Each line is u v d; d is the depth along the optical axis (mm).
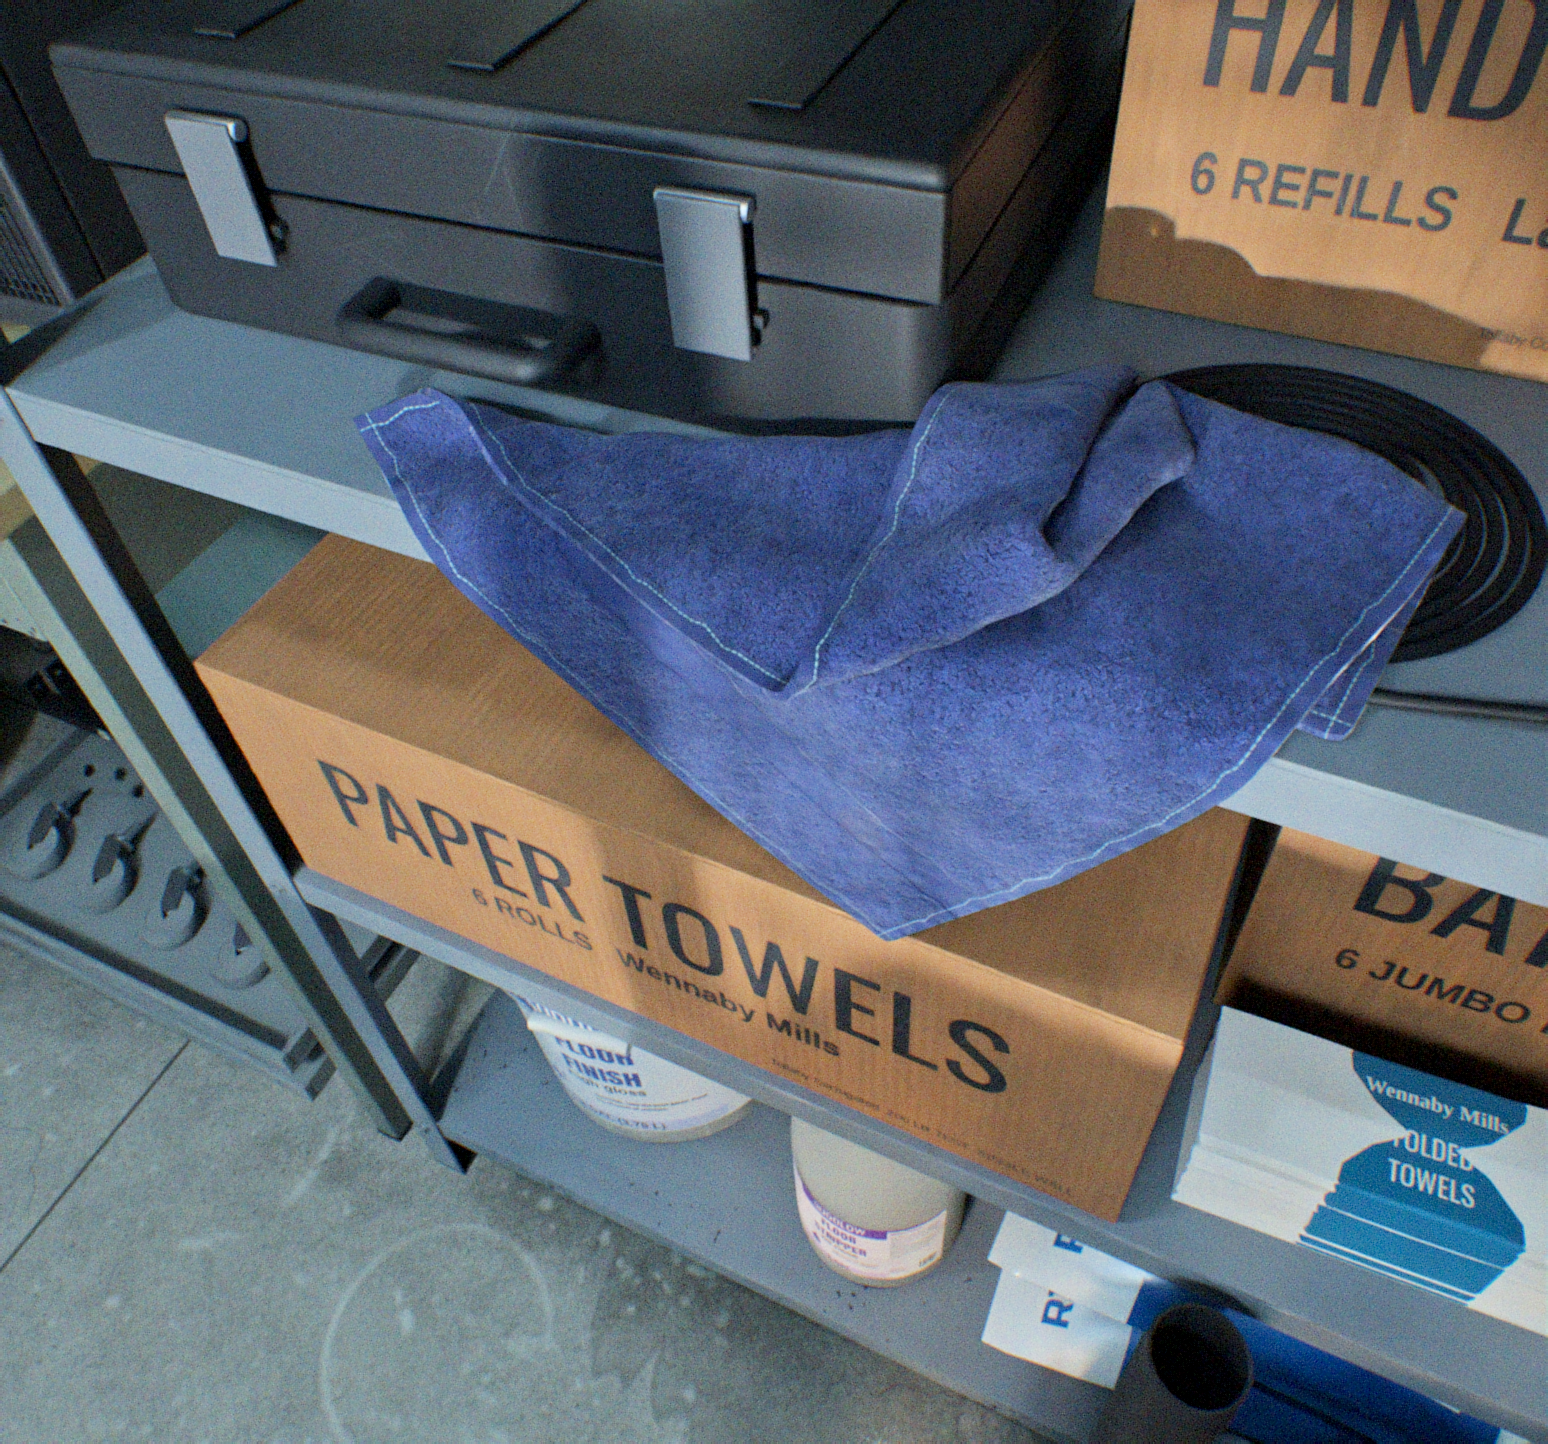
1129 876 639
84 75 577
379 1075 1304
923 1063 710
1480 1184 658
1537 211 508
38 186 739
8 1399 1231
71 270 773
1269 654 438
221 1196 1354
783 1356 1213
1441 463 507
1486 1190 656
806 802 554
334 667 778
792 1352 1215
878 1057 732
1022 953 614
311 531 1453
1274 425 495
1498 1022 725
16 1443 1205
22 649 1962
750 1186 1205
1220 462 492
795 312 503
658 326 538
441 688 760
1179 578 461
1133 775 446
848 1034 729
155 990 1411
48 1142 1409
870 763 500
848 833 555
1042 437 464
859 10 532
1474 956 696
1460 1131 677
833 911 639
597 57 522
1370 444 526
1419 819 413
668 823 681
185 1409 1215
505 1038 1326
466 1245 1303
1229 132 541
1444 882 667
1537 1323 683
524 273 548
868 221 461
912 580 452
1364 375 566
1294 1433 993
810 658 452
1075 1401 1065
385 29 560
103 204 781
